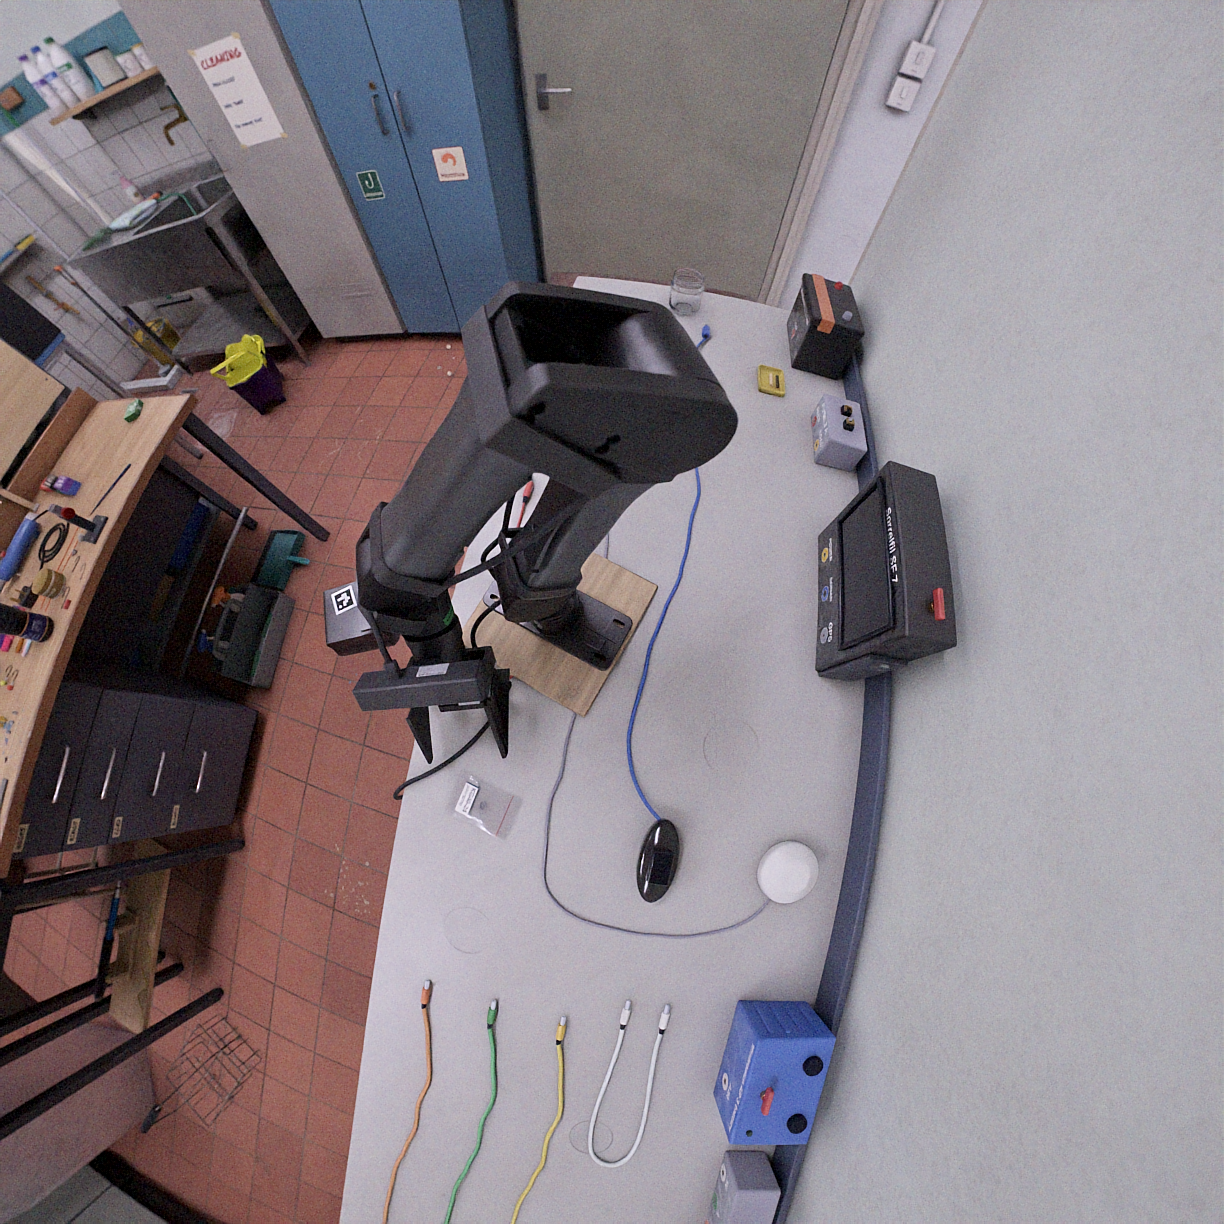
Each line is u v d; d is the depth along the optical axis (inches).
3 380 21.18
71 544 23.86
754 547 23.10
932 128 14.50
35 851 18.62
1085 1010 5.44
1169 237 5.36
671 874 16.95
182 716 34.77
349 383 69.10
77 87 26.18
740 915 17.19
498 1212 11.44
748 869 17.92
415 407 66.30
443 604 15.45
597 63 32.58
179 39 20.69
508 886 17.71
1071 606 9.25
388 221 46.54
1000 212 11.16
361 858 44.61
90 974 34.67
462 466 8.05
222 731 40.82
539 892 17.65
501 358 6.74
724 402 7.27
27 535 23.13
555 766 19.58
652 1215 11.47
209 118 29.08
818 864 17.85
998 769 11.01
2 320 26.06
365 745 49.27
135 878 31.52
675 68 32.13
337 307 62.60
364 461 62.82
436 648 15.56
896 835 15.48
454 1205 11.47
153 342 62.14
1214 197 4.15
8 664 20.24
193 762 36.24
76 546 23.77
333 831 45.51
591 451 7.67
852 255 53.36
